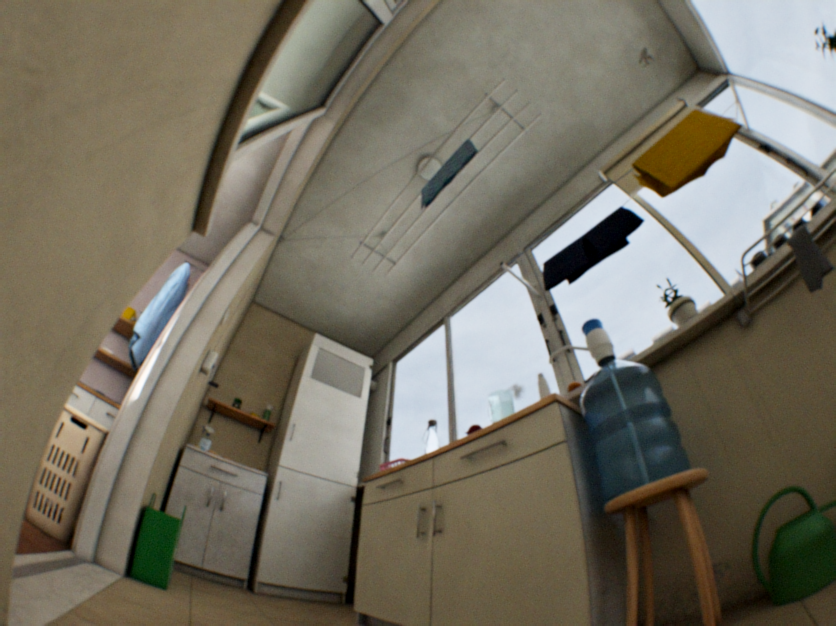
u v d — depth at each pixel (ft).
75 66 0.211
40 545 1.156
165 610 1.707
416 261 8.606
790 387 1.501
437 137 5.908
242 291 6.247
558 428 2.657
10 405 0.431
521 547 2.341
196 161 1.268
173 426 4.005
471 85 4.918
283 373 9.320
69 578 1.035
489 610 2.189
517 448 2.954
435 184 5.253
